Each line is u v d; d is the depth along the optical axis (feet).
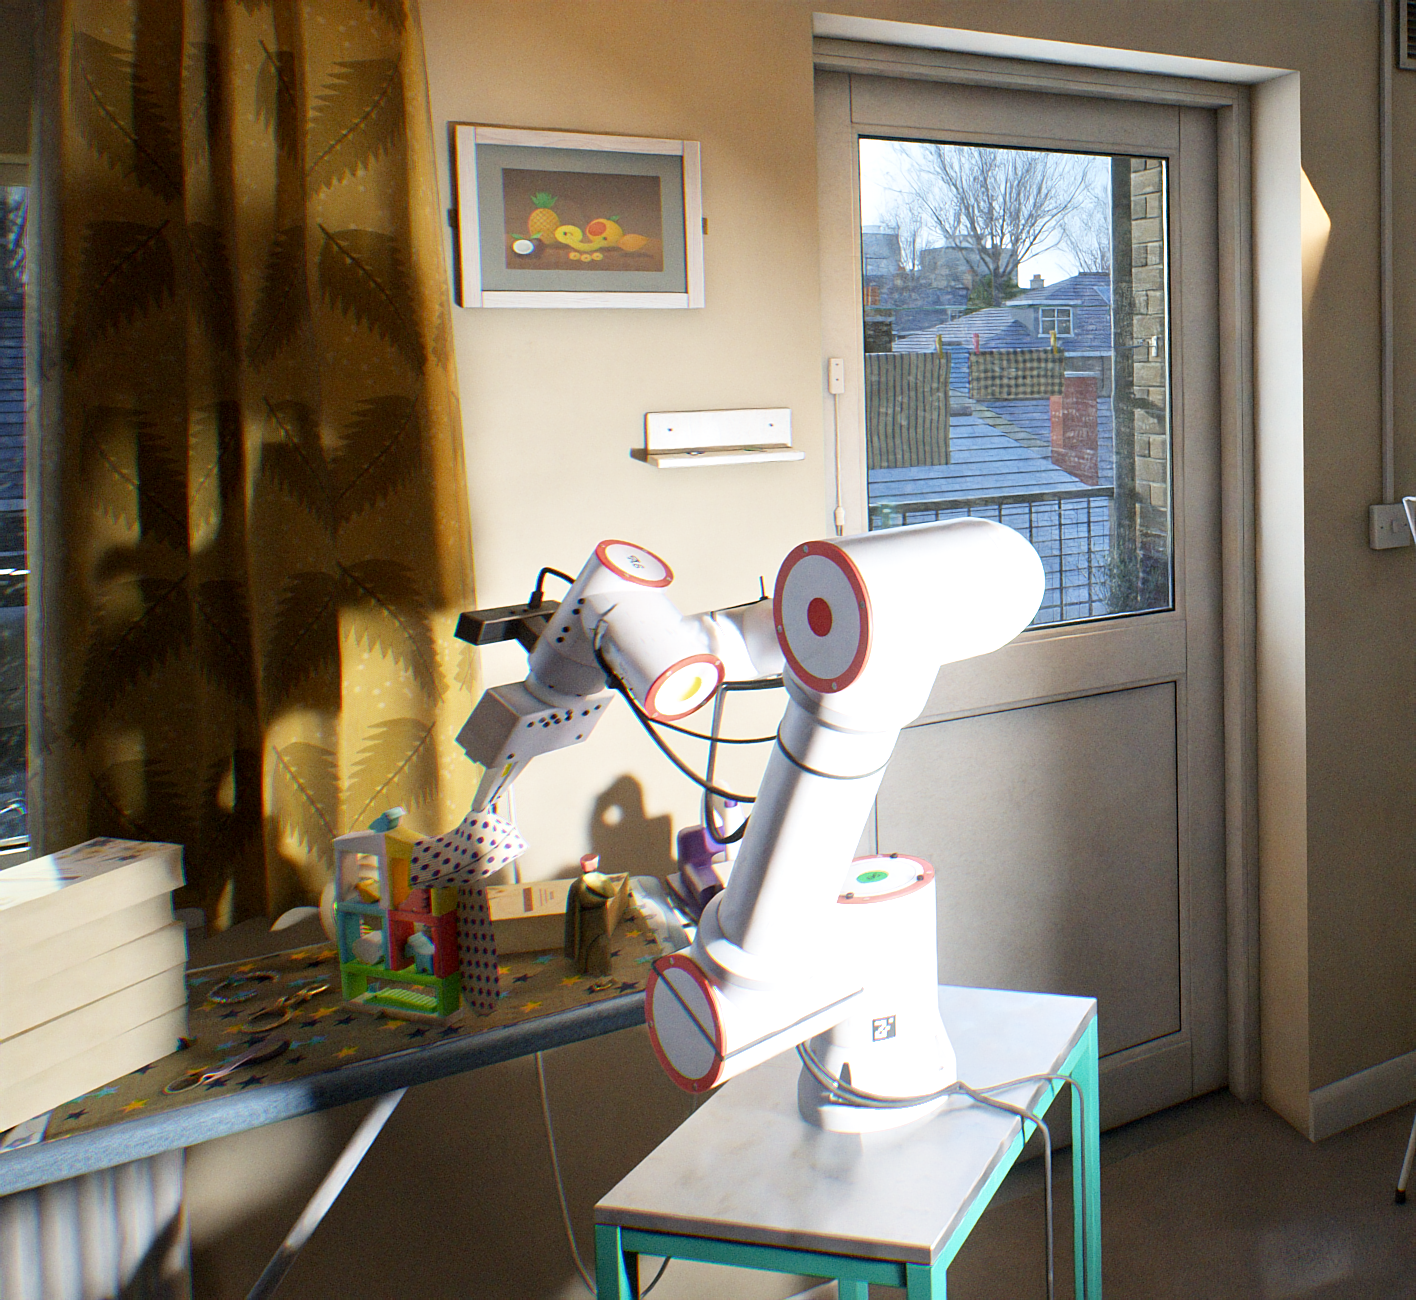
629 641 4.250
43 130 4.898
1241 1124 8.898
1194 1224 7.903
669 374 6.416
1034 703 8.398
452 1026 4.557
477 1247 6.103
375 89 5.536
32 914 4.019
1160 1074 8.986
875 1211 3.739
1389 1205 8.058
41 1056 4.056
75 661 4.962
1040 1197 8.164
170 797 5.352
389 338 5.635
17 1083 4.014
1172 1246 7.714
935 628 3.415
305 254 5.248
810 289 6.767
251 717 5.361
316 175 5.458
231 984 4.846
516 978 4.900
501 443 6.037
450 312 5.759
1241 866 9.034
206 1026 4.577
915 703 3.514
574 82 6.146
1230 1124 8.899
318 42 5.454
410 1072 4.362
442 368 5.650
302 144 5.244
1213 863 9.157
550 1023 4.600
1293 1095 8.864
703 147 6.462
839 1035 4.160
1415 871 9.151
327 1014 4.651
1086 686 8.572
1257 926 9.121
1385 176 8.716
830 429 7.612
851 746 3.497
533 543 6.123
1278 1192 8.190
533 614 4.572
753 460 6.377
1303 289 8.453
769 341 6.666
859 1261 3.636
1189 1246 7.713
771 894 3.645
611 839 6.350
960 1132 4.107
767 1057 3.862
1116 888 8.813
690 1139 4.084
